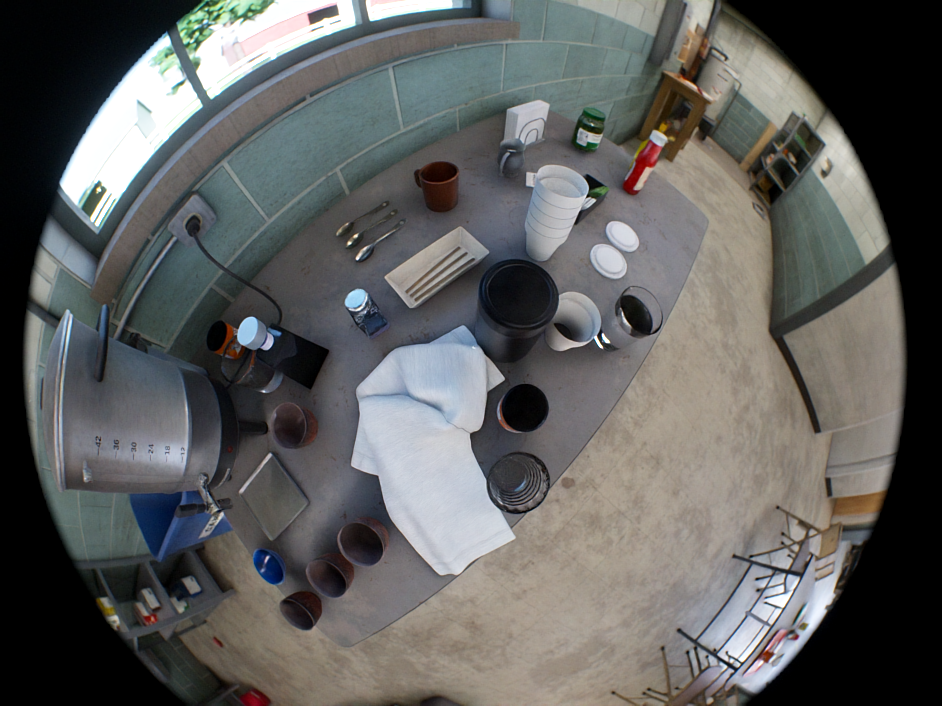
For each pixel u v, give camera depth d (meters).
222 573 0.881
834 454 0.791
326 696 0.635
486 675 0.783
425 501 0.383
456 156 0.606
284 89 0.240
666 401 1.164
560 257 0.516
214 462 0.281
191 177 0.227
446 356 0.424
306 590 0.346
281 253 0.533
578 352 0.464
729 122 1.611
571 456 0.419
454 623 0.900
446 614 0.916
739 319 1.292
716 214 1.570
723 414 1.131
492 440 0.428
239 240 0.436
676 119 2.140
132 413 0.140
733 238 1.504
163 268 0.297
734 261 1.430
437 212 0.548
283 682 0.620
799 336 0.983
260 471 0.405
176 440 0.209
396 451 0.402
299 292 0.502
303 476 0.409
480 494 0.402
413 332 0.475
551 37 0.449
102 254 0.151
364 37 0.284
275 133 0.322
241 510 0.383
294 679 0.658
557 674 0.759
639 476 1.075
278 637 0.786
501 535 0.383
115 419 0.111
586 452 1.115
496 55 0.461
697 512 0.995
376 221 0.545
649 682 0.604
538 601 0.928
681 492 1.036
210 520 0.517
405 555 0.377
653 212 0.565
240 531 0.370
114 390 0.116
